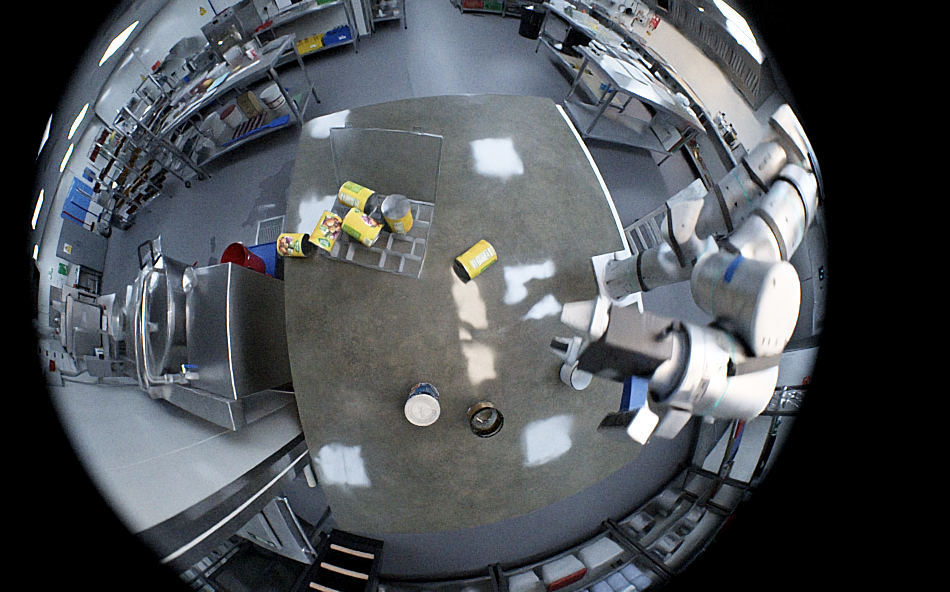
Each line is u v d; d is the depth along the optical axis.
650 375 0.137
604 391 0.567
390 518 0.460
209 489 0.177
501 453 0.535
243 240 1.595
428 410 0.491
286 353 0.801
